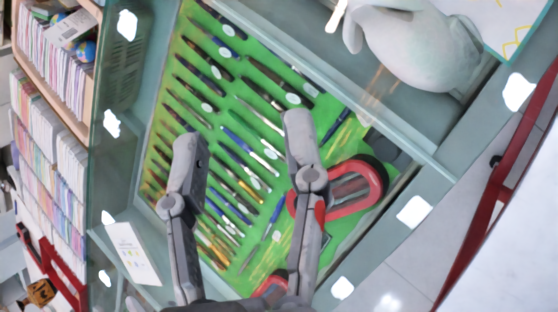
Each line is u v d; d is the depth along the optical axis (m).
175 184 0.167
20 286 4.219
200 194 0.173
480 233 0.849
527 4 0.279
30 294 1.339
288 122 0.175
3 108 2.332
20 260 3.929
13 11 0.849
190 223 0.166
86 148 0.843
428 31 0.270
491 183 1.026
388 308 1.685
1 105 2.306
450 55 0.283
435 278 1.490
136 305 0.928
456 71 0.295
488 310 0.553
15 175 1.364
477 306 0.562
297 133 0.170
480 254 0.530
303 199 0.148
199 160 0.178
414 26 0.265
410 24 0.264
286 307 0.120
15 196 1.432
